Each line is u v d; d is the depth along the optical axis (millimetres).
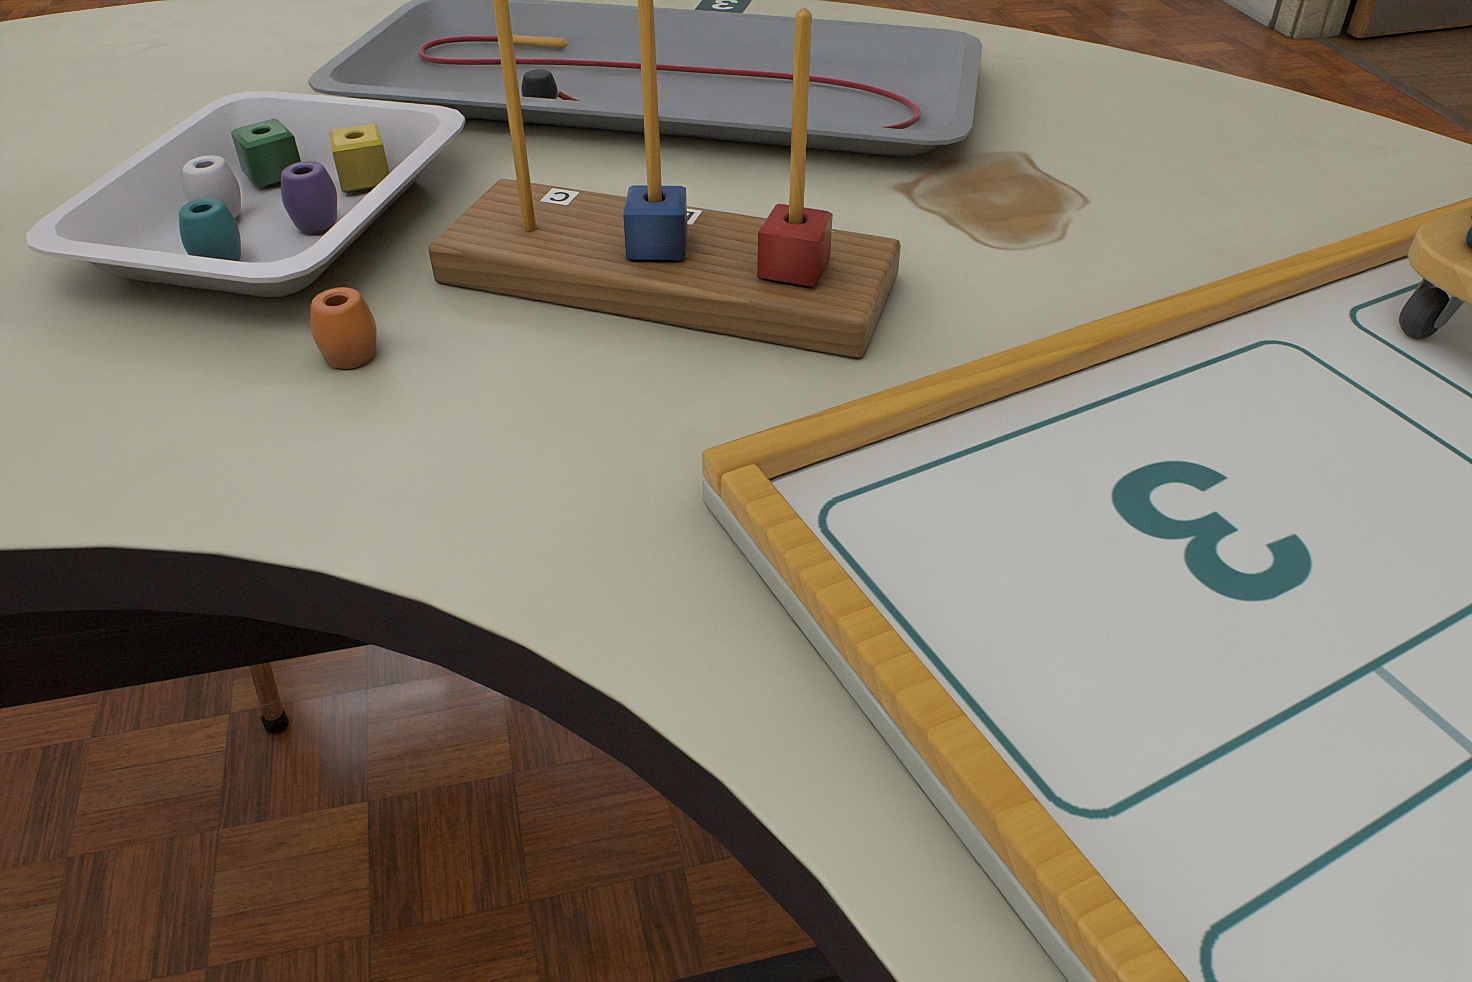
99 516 391
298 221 526
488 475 407
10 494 399
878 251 488
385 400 441
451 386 448
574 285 481
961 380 410
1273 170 597
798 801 306
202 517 390
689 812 337
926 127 624
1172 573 353
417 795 1161
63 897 1068
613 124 617
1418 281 488
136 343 472
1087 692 318
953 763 287
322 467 410
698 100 653
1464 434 407
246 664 468
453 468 410
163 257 467
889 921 280
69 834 1120
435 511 393
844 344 457
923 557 359
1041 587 349
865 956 279
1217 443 402
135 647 447
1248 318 464
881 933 277
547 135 624
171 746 1203
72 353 466
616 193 572
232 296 499
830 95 659
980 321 483
